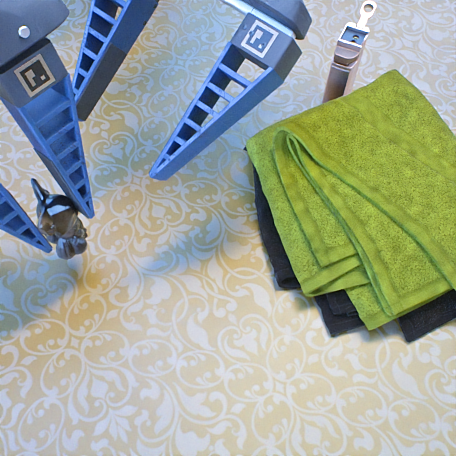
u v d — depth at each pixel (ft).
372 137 1.521
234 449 1.277
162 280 1.493
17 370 1.362
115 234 1.564
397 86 1.583
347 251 1.397
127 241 1.553
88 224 1.580
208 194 1.642
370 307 1.390
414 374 1.376
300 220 1.449
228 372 1.368
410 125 1.545
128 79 1.878
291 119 1.565
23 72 1.048
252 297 1.473
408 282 1.377
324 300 1.445
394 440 1.296
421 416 1.325
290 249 1.461
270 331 1.425
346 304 1.417
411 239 1.386
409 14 2.076
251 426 1.304
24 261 1.515
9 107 1.129
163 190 1.646
